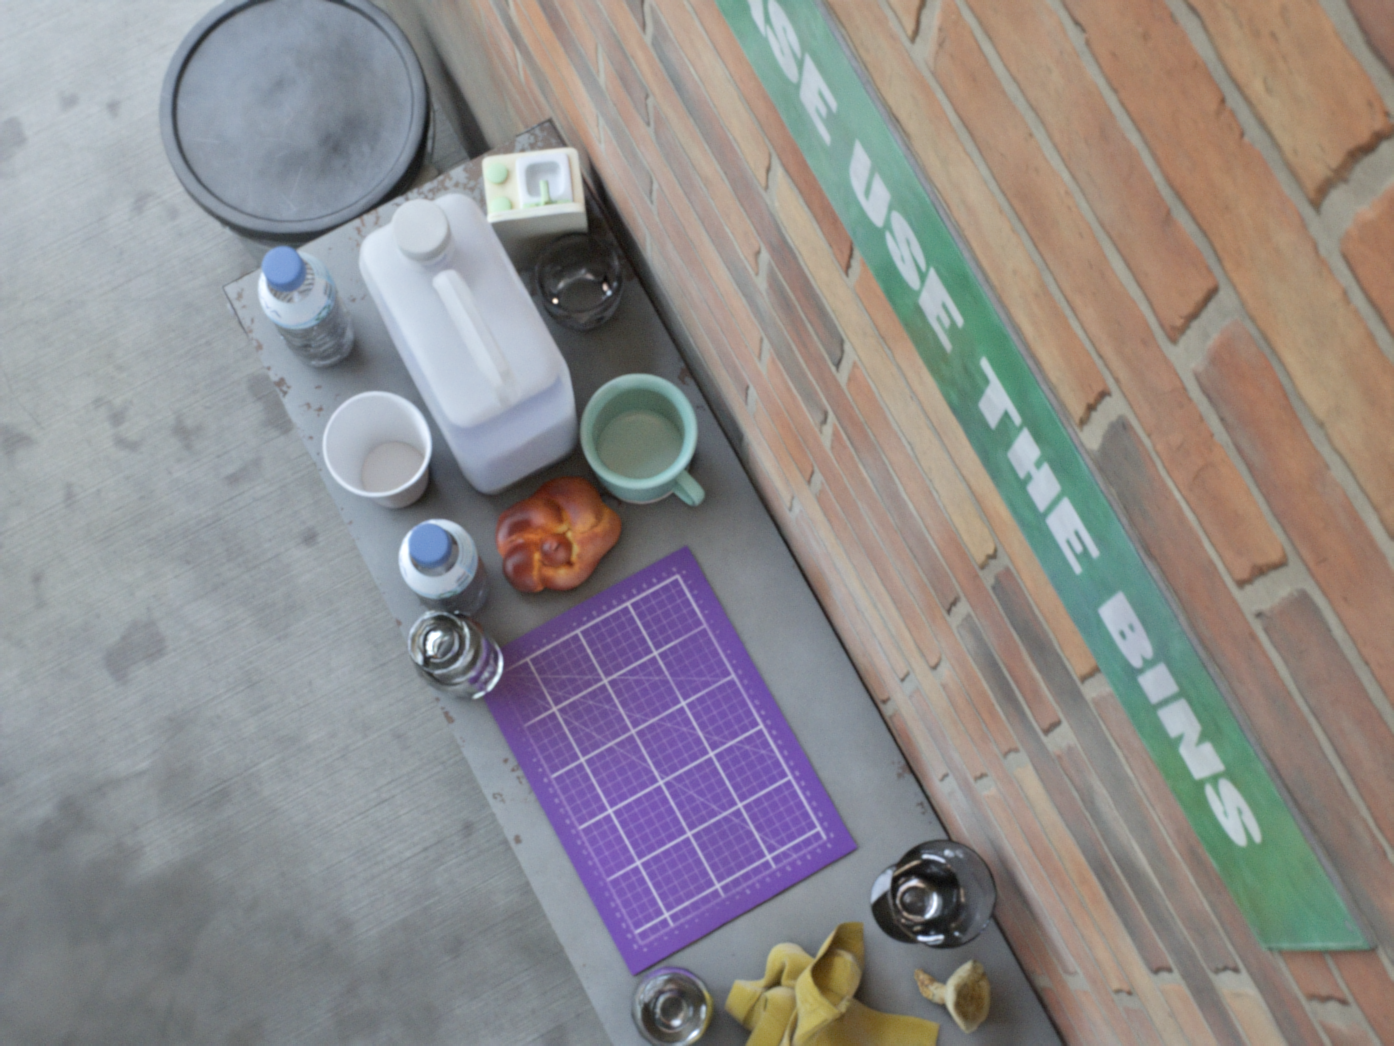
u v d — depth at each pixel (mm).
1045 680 1168
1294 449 678
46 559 2749
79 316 2812
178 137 2470
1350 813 801
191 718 2708
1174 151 652
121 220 2837
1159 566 872
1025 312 873
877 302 1103
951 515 1185
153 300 2815
